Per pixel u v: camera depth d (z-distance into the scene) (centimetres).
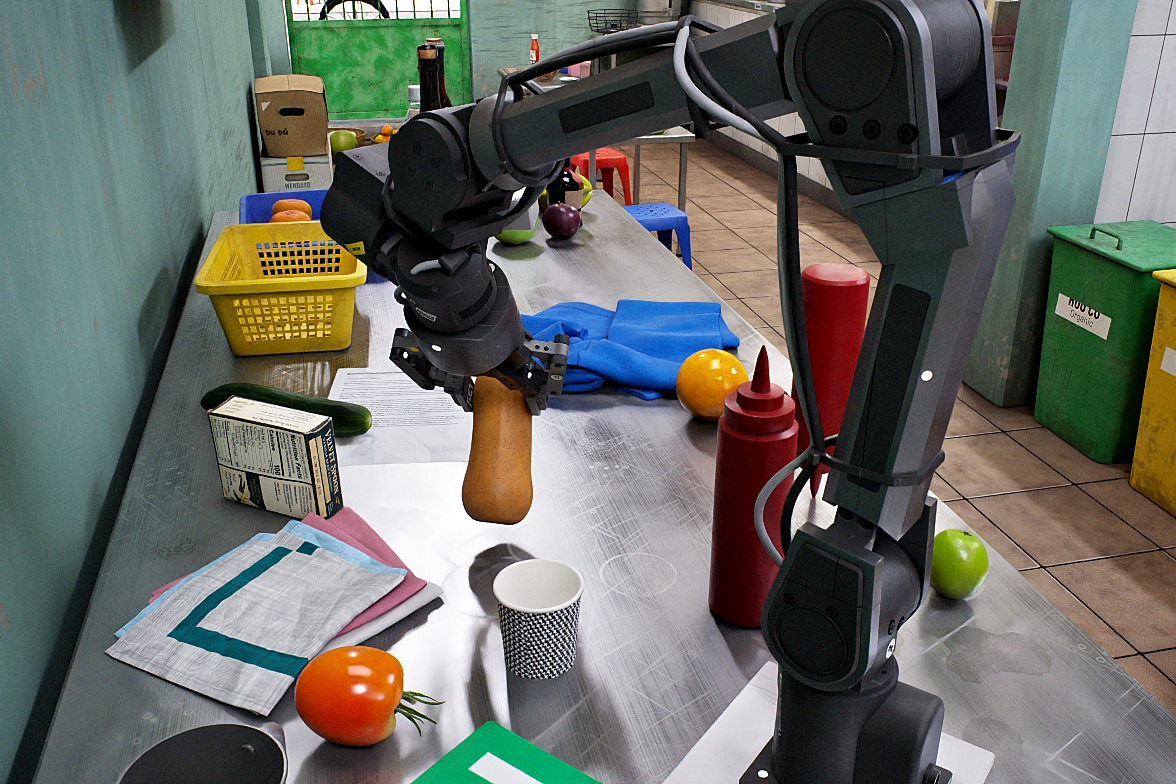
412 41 652.1
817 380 86.9
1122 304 252.4
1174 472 243.2
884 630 54.2
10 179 77.9
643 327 130.2
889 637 55.2
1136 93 274.6
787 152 45.7
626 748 65.8
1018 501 252.2
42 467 78.8
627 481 96.9
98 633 76.3
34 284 81.3
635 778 63.5
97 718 68.2
